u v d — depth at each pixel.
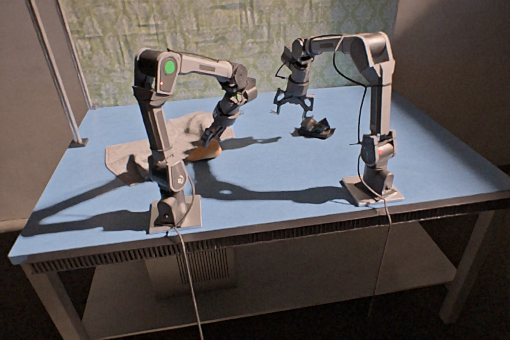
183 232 0.976
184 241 0.951
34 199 2.107
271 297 1.368
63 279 1.773
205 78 1.714
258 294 1.381
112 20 1.512
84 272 1.807
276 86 1.796
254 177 1.186
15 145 1.911
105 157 1.319
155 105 0.822
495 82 2.139
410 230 1.650
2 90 1.749
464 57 2.020
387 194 1.064
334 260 1.513
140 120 1.576
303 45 1.135
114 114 1.637
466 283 1.354
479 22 1.922
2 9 1.567
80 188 1.159
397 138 1.380
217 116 1.105
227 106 1.072
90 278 1.774
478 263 1.296
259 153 1.313
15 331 1.542
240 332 1.514
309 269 1.476
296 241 1.612
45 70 1.729
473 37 1.963
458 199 1.067
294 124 1.502
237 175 1.198
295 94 1.260
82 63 1.585
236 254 1.556
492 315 1.547
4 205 2.099
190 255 1.276
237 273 1.469
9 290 1.724
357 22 1.689
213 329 1.529
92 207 1.076
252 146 1.357
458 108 2.201
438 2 1.832
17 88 1.755
